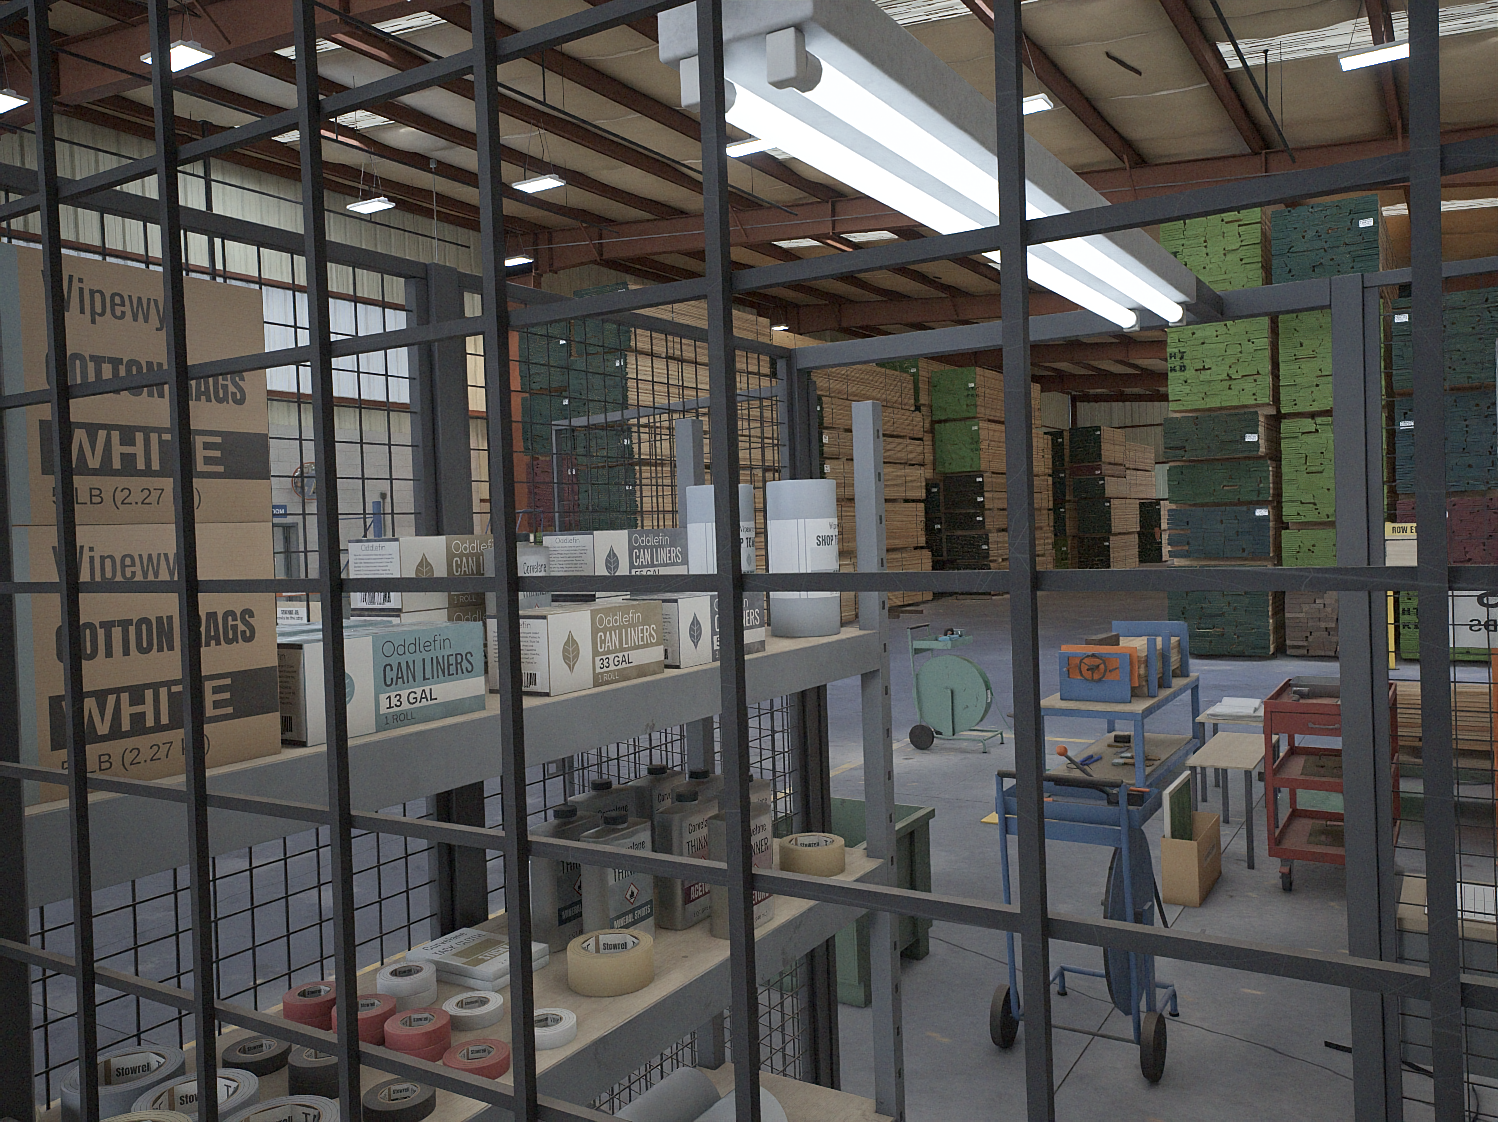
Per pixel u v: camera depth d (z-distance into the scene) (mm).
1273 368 13901
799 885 188
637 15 201
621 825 1617
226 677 984
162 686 937
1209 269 13837
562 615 1341
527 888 219
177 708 947
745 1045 191
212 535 976
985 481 26783
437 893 1734
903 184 1045
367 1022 1340
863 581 180
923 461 25934
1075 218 161
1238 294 2166
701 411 18918
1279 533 14320
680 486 2220
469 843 228
